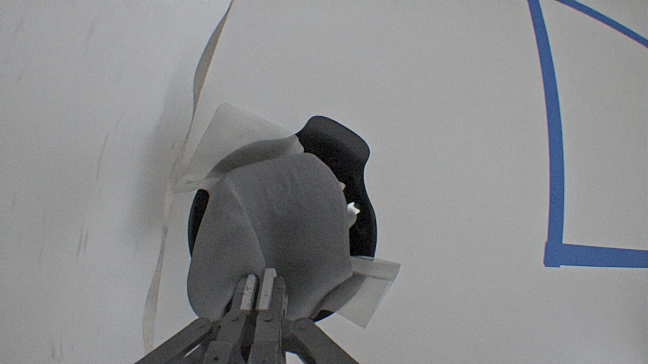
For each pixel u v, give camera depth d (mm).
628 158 357
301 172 259
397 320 328
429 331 324
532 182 356
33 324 157
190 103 378
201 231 239
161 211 355
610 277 320
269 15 416
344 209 257
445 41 401
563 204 347
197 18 361
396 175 363
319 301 264
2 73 119
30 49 134
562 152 362
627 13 425
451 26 407
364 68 393
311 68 395
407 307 331
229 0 418
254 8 420
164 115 318
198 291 226
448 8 414
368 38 403
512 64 392
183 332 141
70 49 167
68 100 182
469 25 407
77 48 173
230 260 196
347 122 378
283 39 406
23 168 147
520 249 339
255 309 166
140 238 305
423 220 351
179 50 345
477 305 327
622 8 427
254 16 417
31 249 154
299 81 391
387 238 349
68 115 186
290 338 143
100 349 240
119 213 266
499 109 378
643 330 294
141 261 311
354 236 314
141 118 280
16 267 140
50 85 161
